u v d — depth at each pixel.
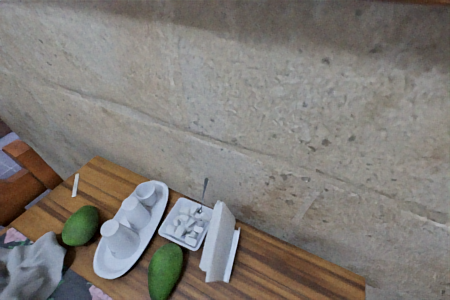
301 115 0.233
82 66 0.360
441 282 0.316
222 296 0.345
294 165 0.292
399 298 0.401
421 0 0.122
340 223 0.330
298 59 0.195
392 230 0.289
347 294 0.348
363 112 0.201
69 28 0.309
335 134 0.230
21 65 0.462
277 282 0.360
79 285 0.353
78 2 0.268
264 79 0.224
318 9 0.164
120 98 0.373
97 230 0.422
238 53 0.218
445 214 0.236
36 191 0.474
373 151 0.223
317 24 0.171
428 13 0.140
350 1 0.153
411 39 0.152
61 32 0.324
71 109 0.499
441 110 0.172
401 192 0.242
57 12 0.298
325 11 0.163
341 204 0.300
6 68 0.511
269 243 0.406
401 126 0.194
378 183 0.248
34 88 0.514
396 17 0.148
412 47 0.154
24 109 0.657
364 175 0.249
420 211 0.249
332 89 0.200
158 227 0.427
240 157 0.332
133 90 0.341
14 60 0.460
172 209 0.417
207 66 0.245
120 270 0.360
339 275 0.368
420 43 0.151
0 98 0.694
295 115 0.237
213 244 0.307
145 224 0.419
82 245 0.401
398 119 0.192
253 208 0.424
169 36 0.243
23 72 0.483
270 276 0.366
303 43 0.185
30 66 0.446
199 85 0.270
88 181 0.508
